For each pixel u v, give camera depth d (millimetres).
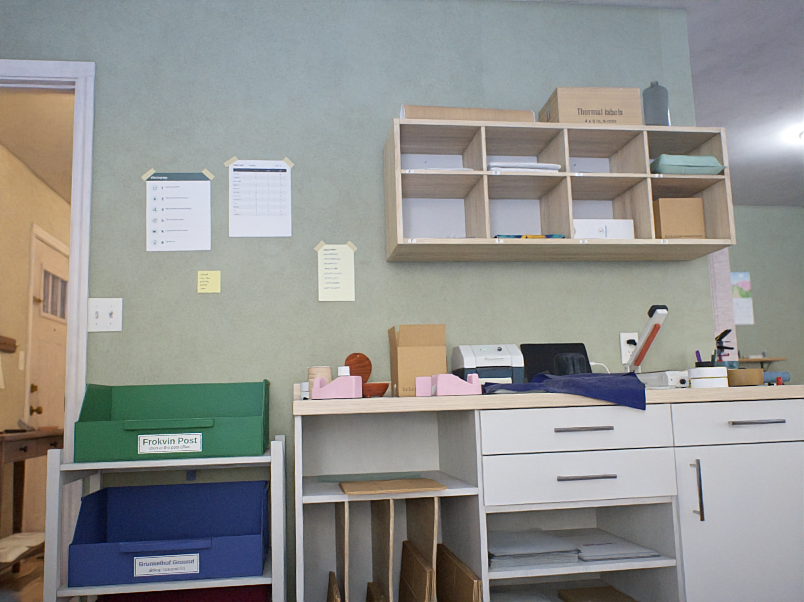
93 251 2478
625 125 2506
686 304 2770
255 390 2452
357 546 2444
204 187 2563
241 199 2576
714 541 2035
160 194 2537
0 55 2523
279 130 2632
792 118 4167
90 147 2509
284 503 2406
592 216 2755
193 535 2351
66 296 5389
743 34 3166
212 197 2563
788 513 2079
